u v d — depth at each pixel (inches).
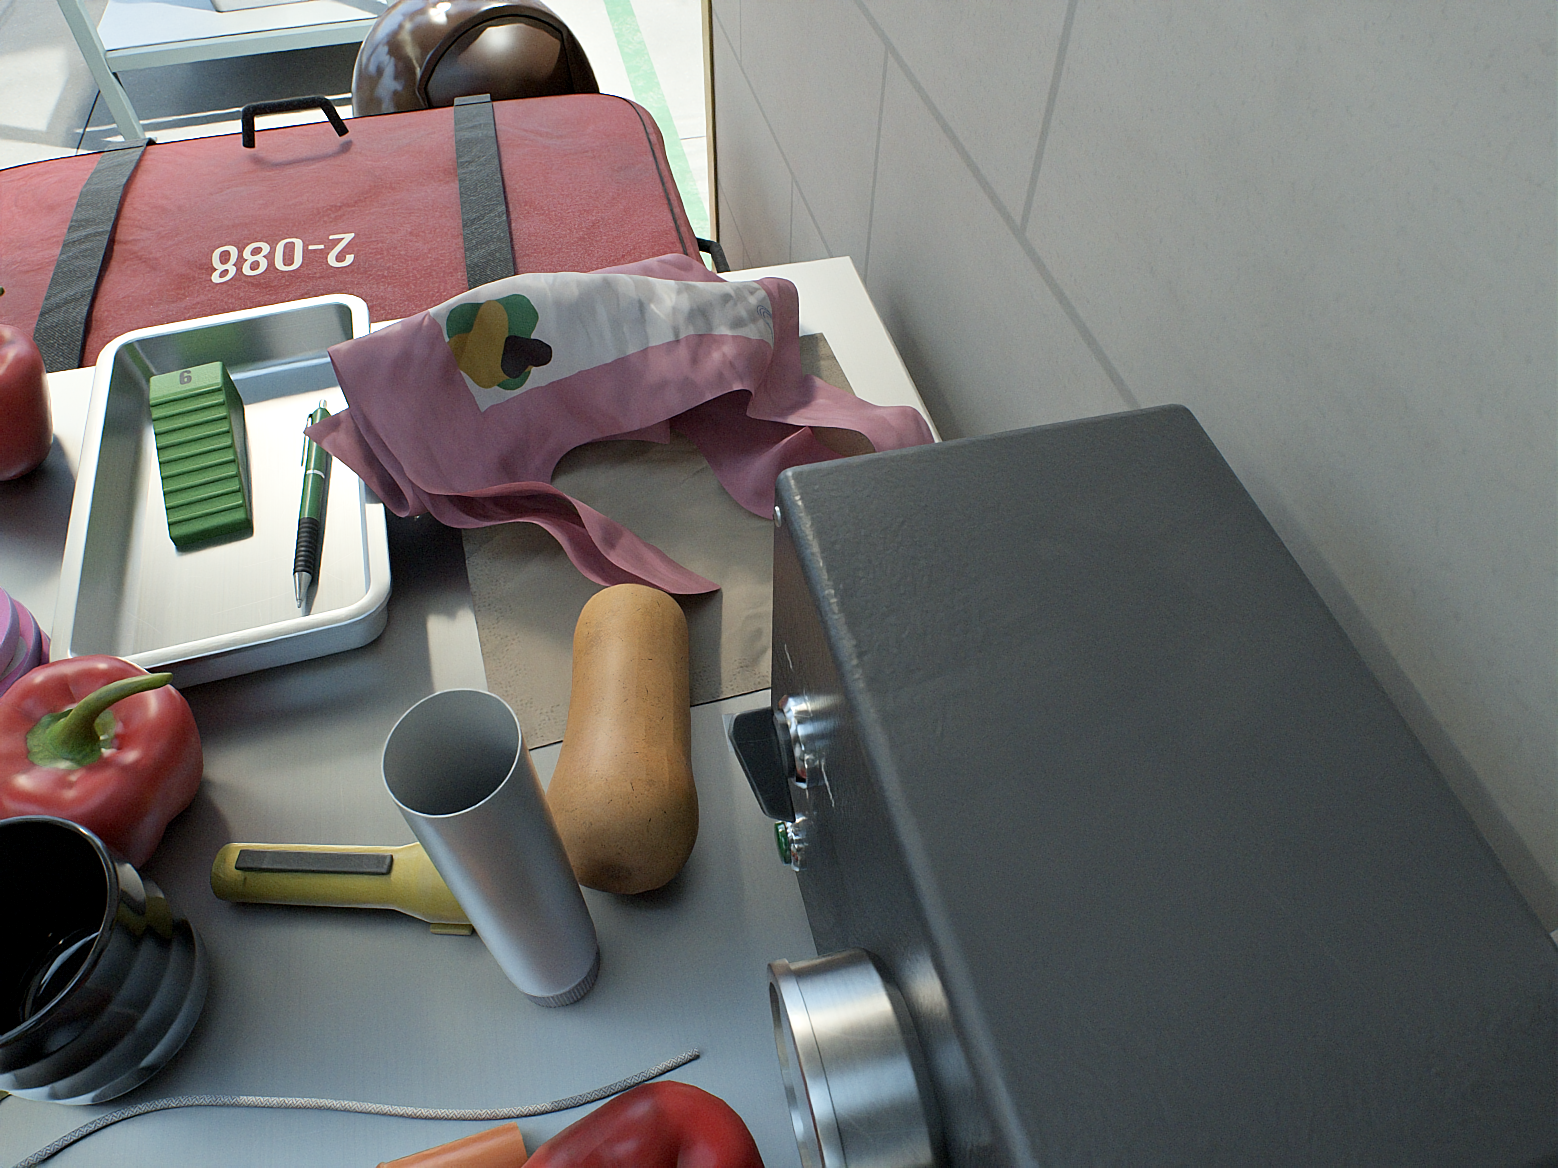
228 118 98.71
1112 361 16.36
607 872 14.61
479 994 14.74
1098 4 14.75
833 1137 8.58
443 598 19.11
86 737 14.38
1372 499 11.32
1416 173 9.87
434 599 19.10
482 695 10.37
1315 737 9.25
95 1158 13.27
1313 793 8.90
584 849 14.21
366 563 19.37
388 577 17.62
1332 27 10.54
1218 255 13.20
